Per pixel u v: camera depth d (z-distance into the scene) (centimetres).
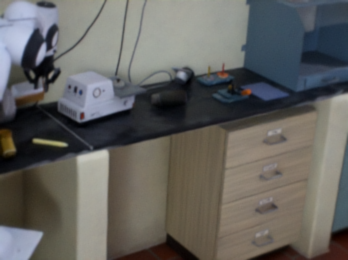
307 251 349.9
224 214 313.2
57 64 287.4
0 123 270.9
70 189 263.0
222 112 292.3
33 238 230.8
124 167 325.0
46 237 289.4
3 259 214.3
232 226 318.9
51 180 274.9
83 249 269.5
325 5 343.0
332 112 321.1
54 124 272.9
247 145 305.8
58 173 268.8
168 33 312.0
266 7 322.9
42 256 296.1
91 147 257.5
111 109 280.6
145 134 269.7
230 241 321.7
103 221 270.0
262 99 307.2
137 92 281.5
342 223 359.6
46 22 248.7
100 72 299.9
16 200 299.4
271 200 327.0
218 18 324.4
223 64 322.6
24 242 228.5
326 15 343.6
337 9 337.5
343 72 330.2
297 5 312.4
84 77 277.3
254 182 316.6
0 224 299.3
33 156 248.5
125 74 307.2
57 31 252.5
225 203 311.5
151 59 312.0
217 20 324.5
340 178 346.3
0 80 202.1
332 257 351.4
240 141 302.6
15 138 260.3
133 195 333.8
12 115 253.8
